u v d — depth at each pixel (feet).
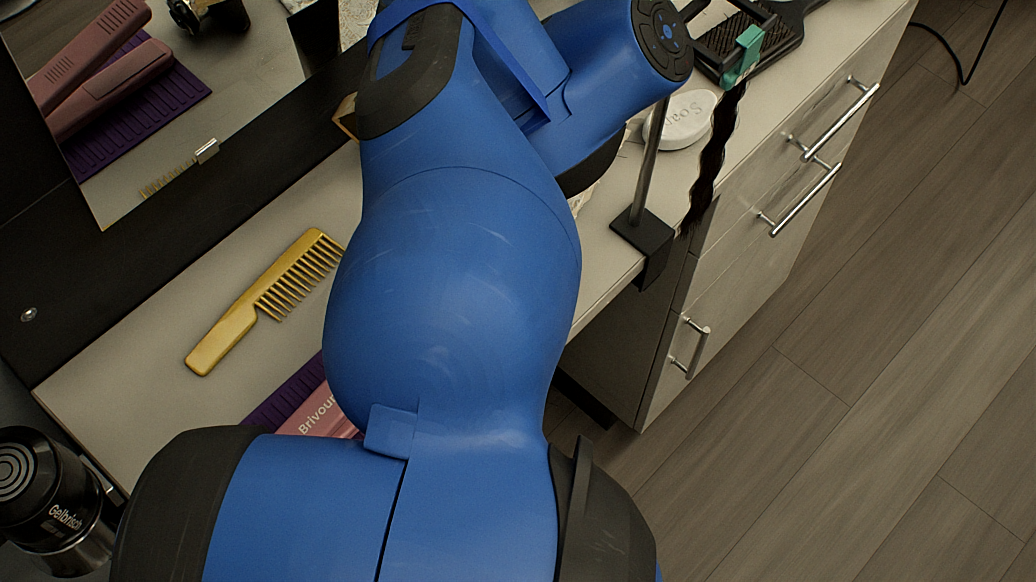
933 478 6.541
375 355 1.444
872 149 7.696
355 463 1.436
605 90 2.451
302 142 3.897
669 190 4.047
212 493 1.383
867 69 4.868
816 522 6.388
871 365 6.887
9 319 3.301
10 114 2.818
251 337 3.704
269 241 3.887
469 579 1.348
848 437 6.649
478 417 1.462
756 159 4.353
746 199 4.651
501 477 1.433
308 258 3.842
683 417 6.677
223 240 3.883
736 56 2.928
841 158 5.711
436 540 1.365
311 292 3.794
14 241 3.113
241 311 3.724
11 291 3.232
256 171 3.794
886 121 7.819
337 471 1.420
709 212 4.396
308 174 4.029
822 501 6.450
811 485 6.495
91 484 3.391
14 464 3.150
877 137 7.748
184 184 3.537
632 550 1.406
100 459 3.482
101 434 3.522
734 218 4.701
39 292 3.328
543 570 1.366
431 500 1.400
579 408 6.683
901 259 7.269
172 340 3.689
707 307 5.462
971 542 6.360
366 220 1.651
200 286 3.791
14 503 3.102
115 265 3.526
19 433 3.192
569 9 2.637
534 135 2.404
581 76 2.447
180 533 1.361
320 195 3.987
